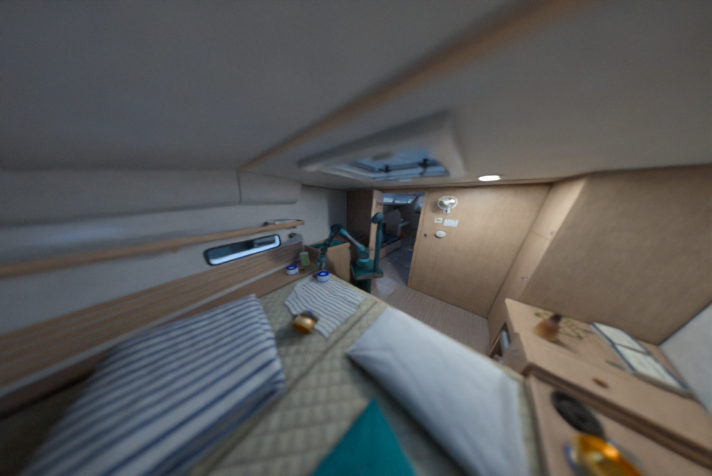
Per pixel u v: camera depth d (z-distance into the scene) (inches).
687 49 6.08
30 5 3.61
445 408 17.08
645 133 13.06
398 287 82.56
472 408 16.79
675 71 7.07
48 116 7.82
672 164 22.22
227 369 18.71
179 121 9.81
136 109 8.05
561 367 23.95
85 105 7.30
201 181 29.13
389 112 10.79
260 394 17.84
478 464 13.91
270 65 6.15
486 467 13.72
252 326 25.75
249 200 40.32
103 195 21.17
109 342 26.77
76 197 19.61
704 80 7.53
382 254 123.43
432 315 62.57
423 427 17.90
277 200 47.76
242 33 4.79
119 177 21.30
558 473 14.68
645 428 17.77
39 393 19.74
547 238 35.15
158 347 21.44
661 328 27.32
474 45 5.91
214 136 12.99
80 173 18.80
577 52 6.29
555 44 5.99
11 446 15.94
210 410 15.44
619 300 29.49
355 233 93.63
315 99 9.01
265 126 12.09
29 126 8.51
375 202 62.22
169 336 23.15
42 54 4.75
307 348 27.10
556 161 21.95
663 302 26.54
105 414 14.60
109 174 20.50
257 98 8.27
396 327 27.62
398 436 17.18
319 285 47.00
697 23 5.21
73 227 22.24
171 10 4.00
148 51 5.03
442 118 10.77
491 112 10.53
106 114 8.20
